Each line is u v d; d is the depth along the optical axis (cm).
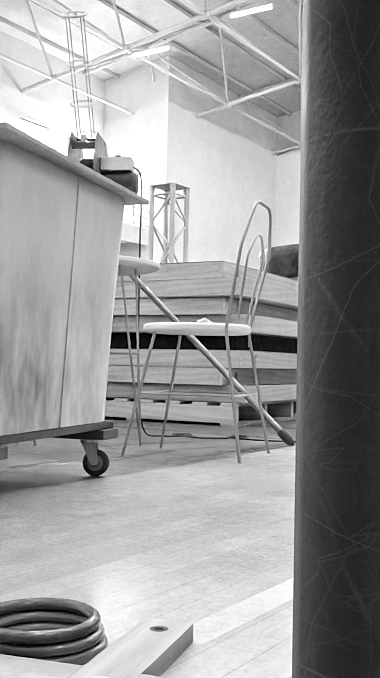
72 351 214.3
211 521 172.1
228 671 87.9
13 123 2636.5
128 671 81.3
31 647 86.4
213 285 444.3
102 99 2793.2
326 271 14.0
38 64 2732.4
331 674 13.6
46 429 204.3
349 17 13.9
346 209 13.8
